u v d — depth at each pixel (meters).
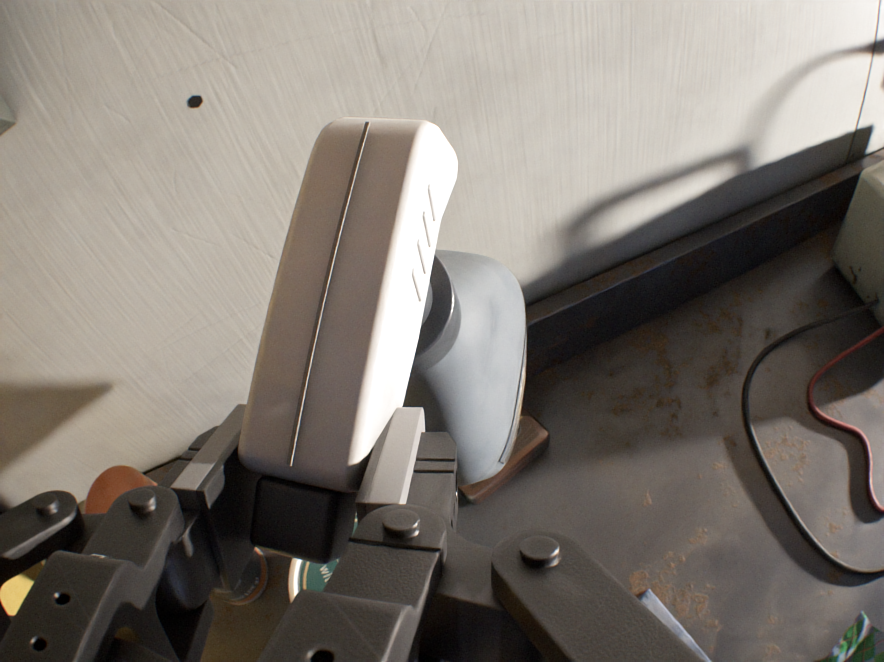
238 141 0.305
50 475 0.446
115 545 0.073
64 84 0.227
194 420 0.473
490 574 0.078
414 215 0.113
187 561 0.085
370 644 0.054
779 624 0.414
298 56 0.280
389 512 0.082
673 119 0.419
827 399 0.518
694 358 0.572
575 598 0.066
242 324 0.414
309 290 0.109
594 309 0.541
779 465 0.495
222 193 0.327
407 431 0.111
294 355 0.106
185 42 0.246
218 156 0.307
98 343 0.366
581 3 0.313
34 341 0.336
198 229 0.338
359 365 0.104
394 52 0.301
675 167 0.465
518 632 0.071
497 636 0.073
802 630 0.404
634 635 0.058
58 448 0.425
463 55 0.318
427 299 0.142
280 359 0.106
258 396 0.105
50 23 0.197
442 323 0.148
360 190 0.113
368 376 0.104
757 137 0.473
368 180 0.113
